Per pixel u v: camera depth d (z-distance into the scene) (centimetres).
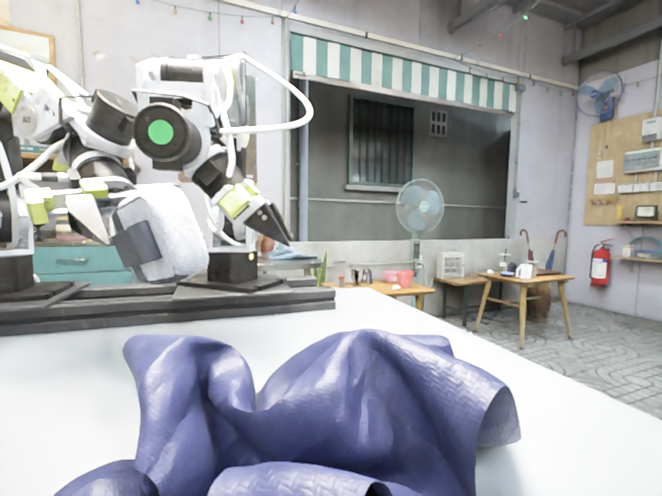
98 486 20.6
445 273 311.2
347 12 266.7
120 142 43.9
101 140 42.1
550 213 379.2
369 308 68.3
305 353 29.9
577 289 385.7
